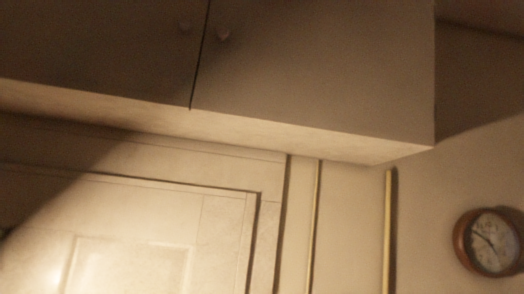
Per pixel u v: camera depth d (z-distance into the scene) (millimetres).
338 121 890
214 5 896
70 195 998
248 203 1092
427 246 1215
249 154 1145
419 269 1190
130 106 856
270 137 1001
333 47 937
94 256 978
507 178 1344
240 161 1134
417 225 1226
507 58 1481
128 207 1021
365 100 919
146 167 1072
